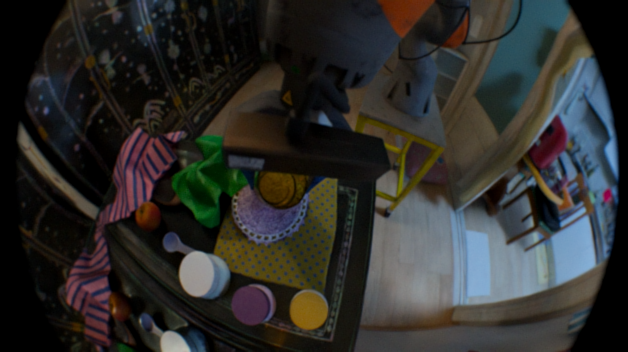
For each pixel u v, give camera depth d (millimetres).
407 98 593
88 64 233
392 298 830
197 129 1358
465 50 960
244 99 1788
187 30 840
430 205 1157
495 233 1001
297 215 346
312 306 224
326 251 318
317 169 123
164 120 964
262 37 2432
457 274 866
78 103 256
